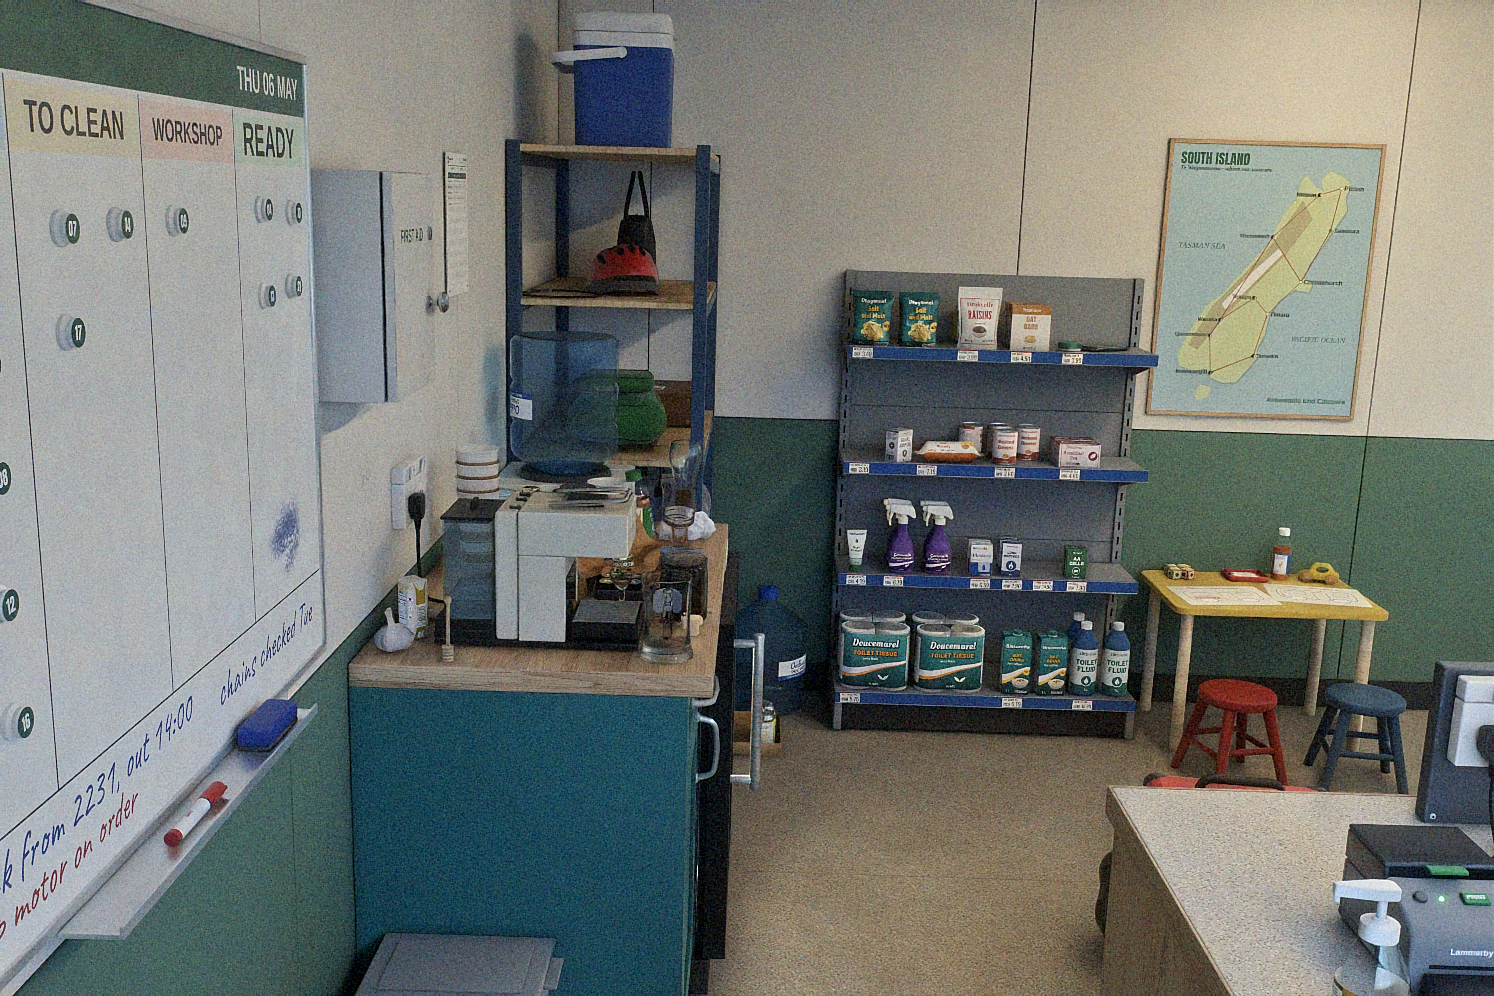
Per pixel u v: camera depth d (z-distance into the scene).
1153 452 4.771
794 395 4.744
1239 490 4.795
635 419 3.847
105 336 1.406
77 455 1.355
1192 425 4.751
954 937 3.328
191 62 1.596
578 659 2.395
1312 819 1.828
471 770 2.376
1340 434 4.752
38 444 1.281
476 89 3.254
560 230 4.583
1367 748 4.575
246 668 1.831
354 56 2.279
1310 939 1.528
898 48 4.506
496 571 2.414
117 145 1.420
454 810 2.392
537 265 4.230
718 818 2.919
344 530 2.305
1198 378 4.707
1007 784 4.209
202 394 1.658
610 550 2.402
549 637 2.436
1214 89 4.522
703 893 2.968
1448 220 4.600
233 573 1.775
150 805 1.547
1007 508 4.762
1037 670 4.558
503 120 3.604
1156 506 4.810
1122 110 4.539
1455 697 1.788
